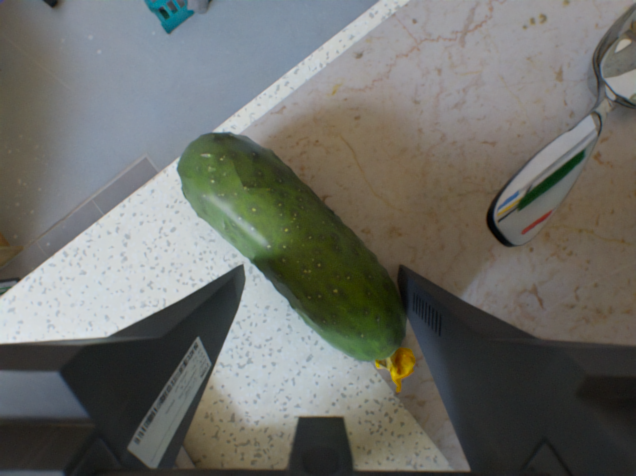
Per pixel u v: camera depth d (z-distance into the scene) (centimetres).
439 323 8.8
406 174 14.7
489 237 14.6
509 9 14.9
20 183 106.1
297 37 107.0
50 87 107.1
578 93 14.8
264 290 14.7
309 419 5.2
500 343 6.3
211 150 10.1
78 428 5.1
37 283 14.8
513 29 14.9
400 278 12.1
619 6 14.9
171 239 14.8
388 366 12.6
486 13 14.9
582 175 14.6
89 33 107.6
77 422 5.1
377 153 14.7
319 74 14.9
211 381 14.6
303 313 11.2
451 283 14.5
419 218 14.6
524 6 14.9
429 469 14.4
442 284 14.5
